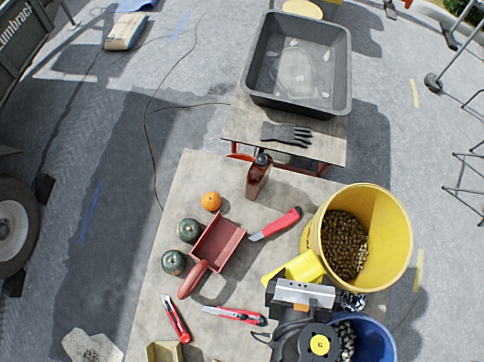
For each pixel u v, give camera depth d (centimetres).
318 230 54.8
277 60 143.2
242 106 132.2
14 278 133.1
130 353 64.4
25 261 136.4
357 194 64.2
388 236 64.4
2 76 111.2
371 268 67.4
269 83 137.1
